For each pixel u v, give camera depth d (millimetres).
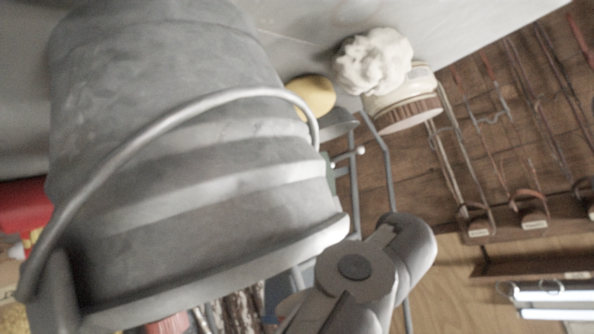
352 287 61
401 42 246
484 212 1432
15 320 387
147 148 112
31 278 98
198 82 126
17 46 145
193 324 1372
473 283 1519
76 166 114
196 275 102
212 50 137
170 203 106
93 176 96
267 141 132
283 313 569
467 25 297
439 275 1630
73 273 114
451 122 1474
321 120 422
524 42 1281
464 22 287
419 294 1718
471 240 1483
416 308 1739
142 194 106
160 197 105
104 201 107
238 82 136
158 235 106
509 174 1368
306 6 187
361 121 1858
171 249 105
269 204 120
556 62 1224
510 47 1316
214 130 119
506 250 1407
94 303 108
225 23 150
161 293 98
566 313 1196
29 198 303
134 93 119
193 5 142
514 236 1360
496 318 1465
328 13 202
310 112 177
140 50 126
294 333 56
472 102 1439
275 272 110
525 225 1234
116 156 98
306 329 55
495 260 1442
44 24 138
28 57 155
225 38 145
